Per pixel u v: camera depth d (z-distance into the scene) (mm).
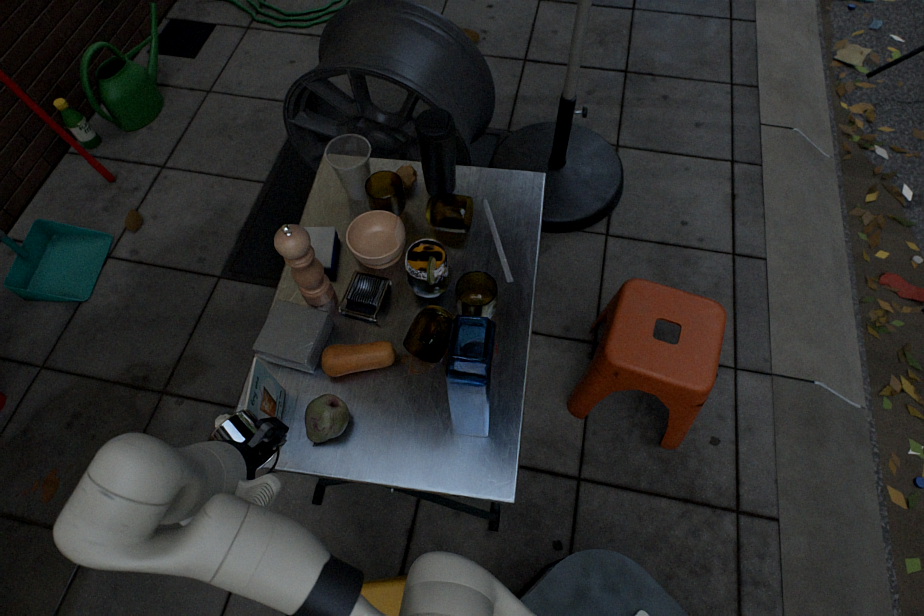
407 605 533
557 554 1392
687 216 1873
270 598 469
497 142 2058
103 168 1948
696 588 1349
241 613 1347
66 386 1635
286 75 2254
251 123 2129
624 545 1398
